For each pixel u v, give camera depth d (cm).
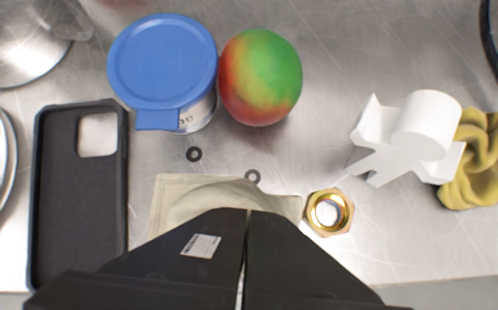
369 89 28.2
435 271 24.1
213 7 30.0
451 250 24.6
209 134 26.5
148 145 26.0
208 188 16.5
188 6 29.9
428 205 25.6
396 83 28.5
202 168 25.7
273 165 26.0
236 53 20.2
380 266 24.1
